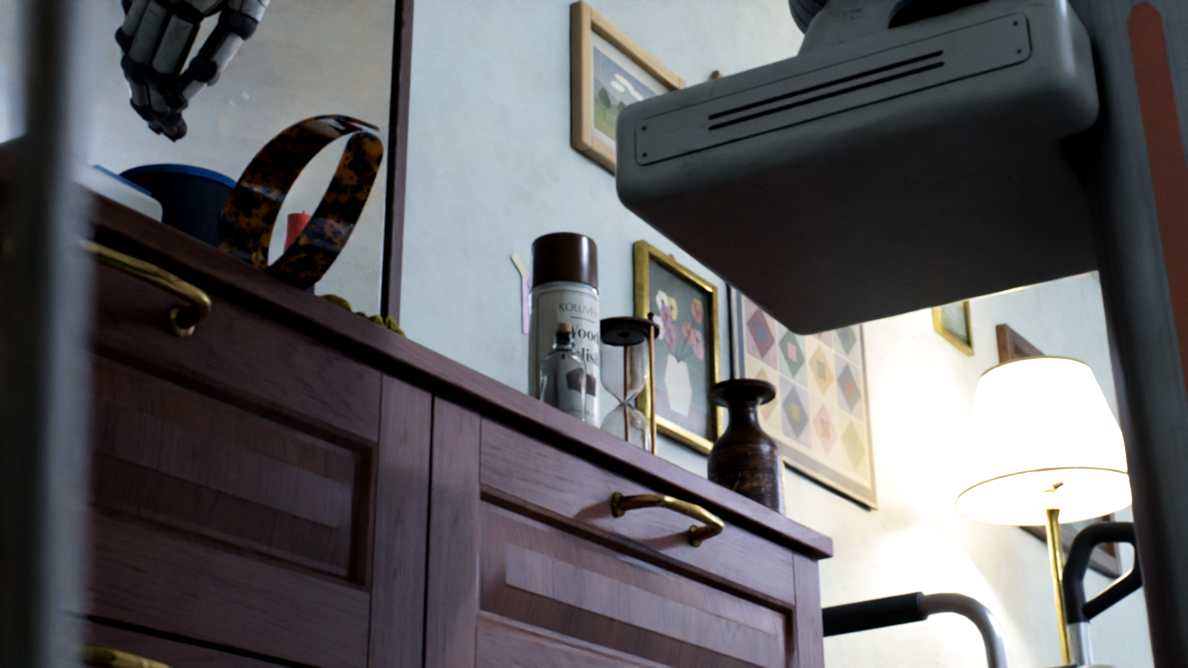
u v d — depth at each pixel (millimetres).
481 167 2336
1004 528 3719
